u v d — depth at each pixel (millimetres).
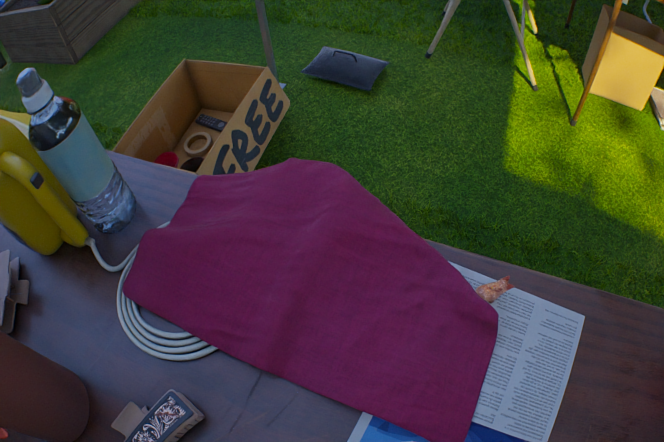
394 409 339
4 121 333
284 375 373
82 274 439
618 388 344
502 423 341
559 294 403
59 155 341
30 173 336
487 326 372
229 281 401
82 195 393
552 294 404
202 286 402
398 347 369
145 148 1363
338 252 408
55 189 420
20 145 353
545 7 1994
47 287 431
